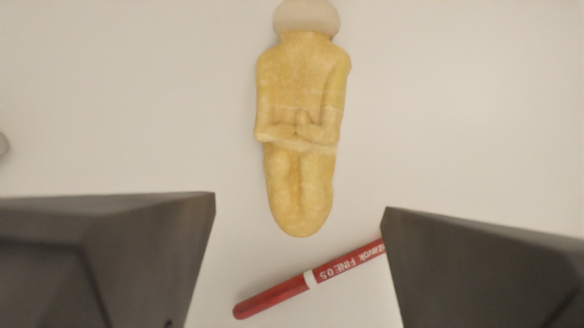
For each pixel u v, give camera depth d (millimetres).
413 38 238
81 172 258
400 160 240
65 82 257
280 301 239
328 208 219
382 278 243
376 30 239
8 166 262
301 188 211
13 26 259
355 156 243
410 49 238
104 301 54
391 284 243
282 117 209
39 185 261
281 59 213
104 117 256
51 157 259
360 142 242
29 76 259
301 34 212
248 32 246
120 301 59
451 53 236
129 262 62
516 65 233
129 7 252
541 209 234
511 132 234
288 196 213
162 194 100
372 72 240
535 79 232
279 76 214
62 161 259
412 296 107
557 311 53
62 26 256
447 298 85
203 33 248
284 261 248
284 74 213
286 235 248
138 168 255
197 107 250
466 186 238
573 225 233
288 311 249
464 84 236
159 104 252
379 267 243
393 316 244
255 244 250
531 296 58
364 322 245
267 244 249
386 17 239
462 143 237
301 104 215
